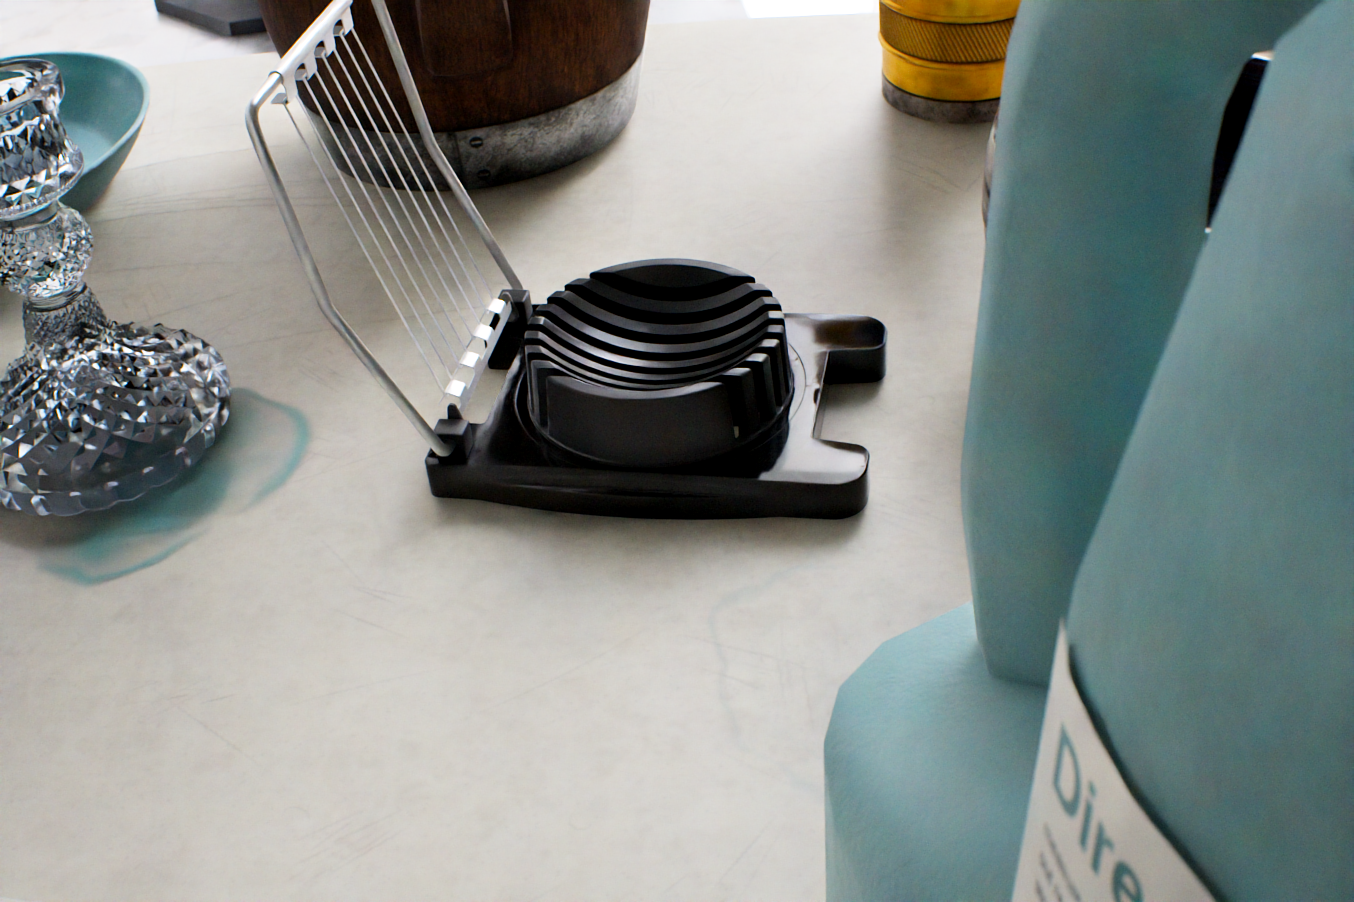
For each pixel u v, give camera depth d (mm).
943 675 225
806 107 553
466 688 351
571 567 379
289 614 373
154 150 572
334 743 341
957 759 205
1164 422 125
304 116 582
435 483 397
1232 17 142
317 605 375
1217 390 115
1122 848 132
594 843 315
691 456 386
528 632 363
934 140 528
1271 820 113
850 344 419
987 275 199
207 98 603
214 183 547
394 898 308
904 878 196
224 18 930
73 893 312
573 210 509
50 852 321
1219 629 116
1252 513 110
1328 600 104
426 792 328
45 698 357
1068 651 147
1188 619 120
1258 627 111
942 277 463
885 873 200
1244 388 111
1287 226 105
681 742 334
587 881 308
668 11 898
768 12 1779
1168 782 125
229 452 424
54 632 374
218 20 931
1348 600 102
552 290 473
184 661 363
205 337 470
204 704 352
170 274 501
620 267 423
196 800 330
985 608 218
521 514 395
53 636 373
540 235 499
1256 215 110
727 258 479
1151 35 155
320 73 499
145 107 538
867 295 458
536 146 515
